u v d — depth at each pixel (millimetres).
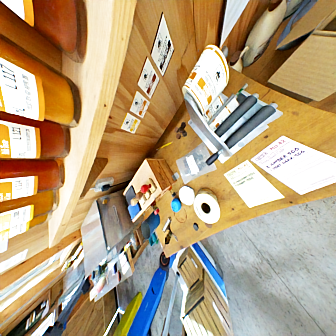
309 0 462
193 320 962
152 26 248
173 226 574
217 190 427
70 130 206
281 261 935
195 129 472
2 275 770
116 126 358
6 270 770
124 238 536
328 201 812
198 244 1222
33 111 134
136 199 381
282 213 910
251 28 522
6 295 1020
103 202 548
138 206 436
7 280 769
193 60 392
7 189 192
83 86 151
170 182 468
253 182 360
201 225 474
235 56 465
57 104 142
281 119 327
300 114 311
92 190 548
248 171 366
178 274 1233
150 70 304
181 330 1541
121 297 2529
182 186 531
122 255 910
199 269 1010
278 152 328
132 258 909
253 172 359
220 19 366
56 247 914
